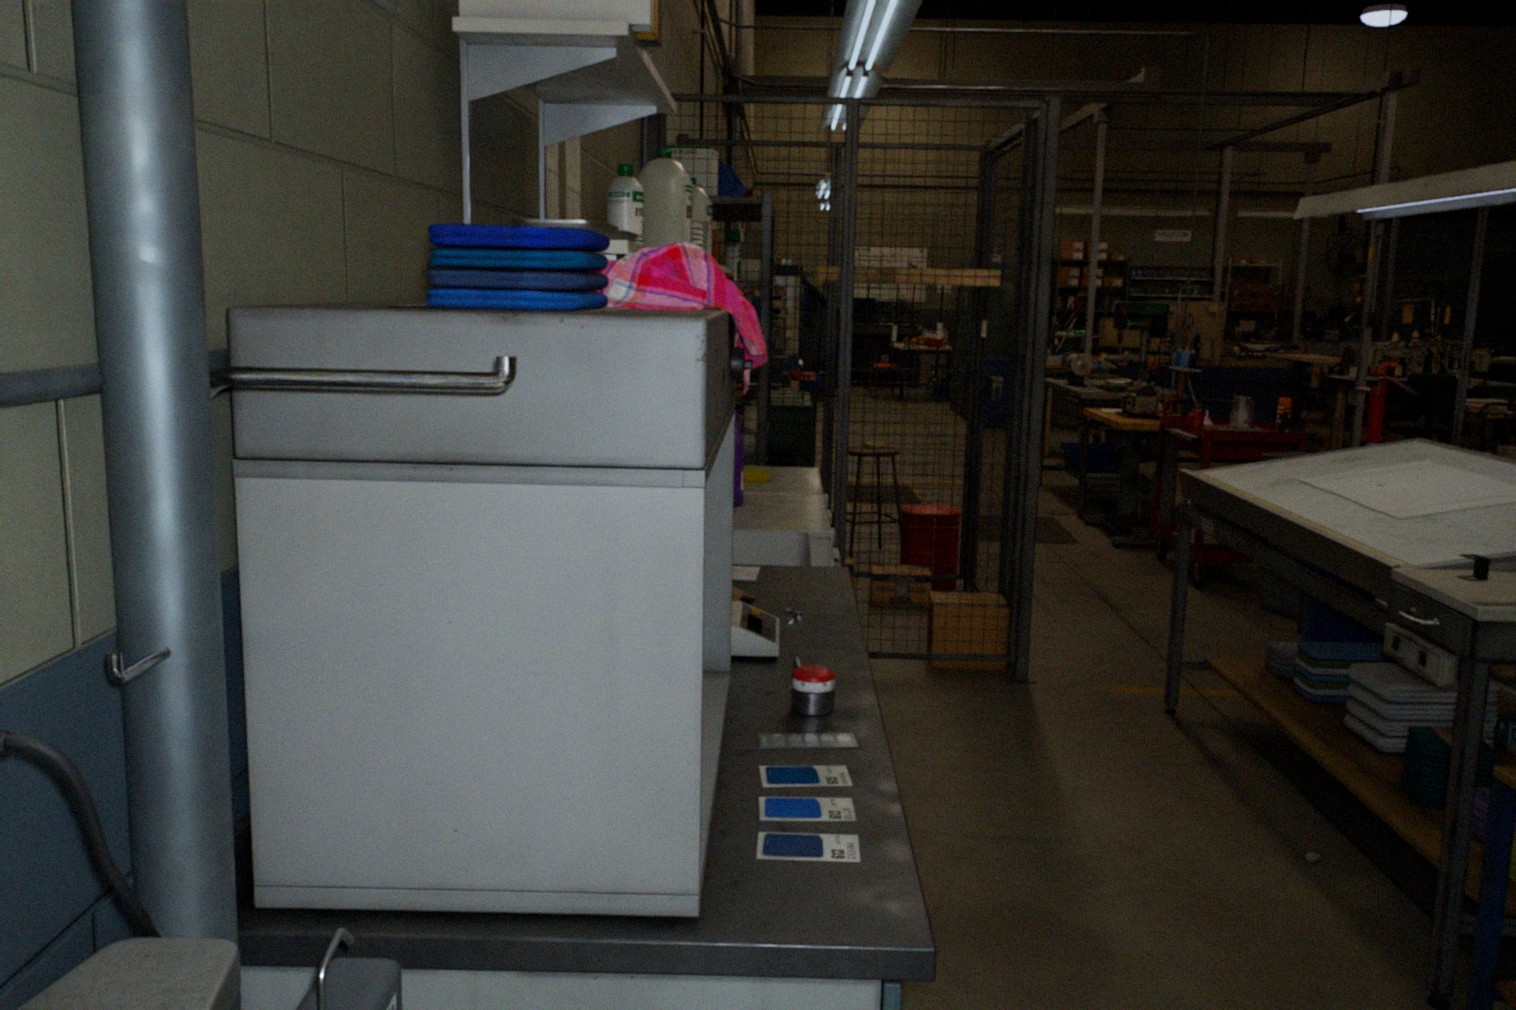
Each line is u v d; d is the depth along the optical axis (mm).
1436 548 3055
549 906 1191
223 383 968
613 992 1178
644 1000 1179
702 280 1525
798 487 4145
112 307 893
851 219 4622
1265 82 19219
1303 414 16545
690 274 1496
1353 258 19211
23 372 833
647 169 3400
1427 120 19290
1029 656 5262
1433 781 3231
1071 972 2825
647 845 1179
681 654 1148
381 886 1189
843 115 8952
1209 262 19678
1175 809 3731
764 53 19221
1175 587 4499
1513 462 3833
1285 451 6492
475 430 1115
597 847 1180
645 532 1129
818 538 3417
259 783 1173
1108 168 19454
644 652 1148
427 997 1180
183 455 922
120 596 936
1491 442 11300
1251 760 4141
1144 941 2968
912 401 17276
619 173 2498
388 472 1122
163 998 734
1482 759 3203
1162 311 8350
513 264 1213
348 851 1183
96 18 860
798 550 3354
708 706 1721
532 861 1183
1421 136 19330
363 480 1124
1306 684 4109
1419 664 2726
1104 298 19472
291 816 1178
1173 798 3813
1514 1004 2461
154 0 869
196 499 934
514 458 1119
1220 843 3508
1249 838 3546
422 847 1182
